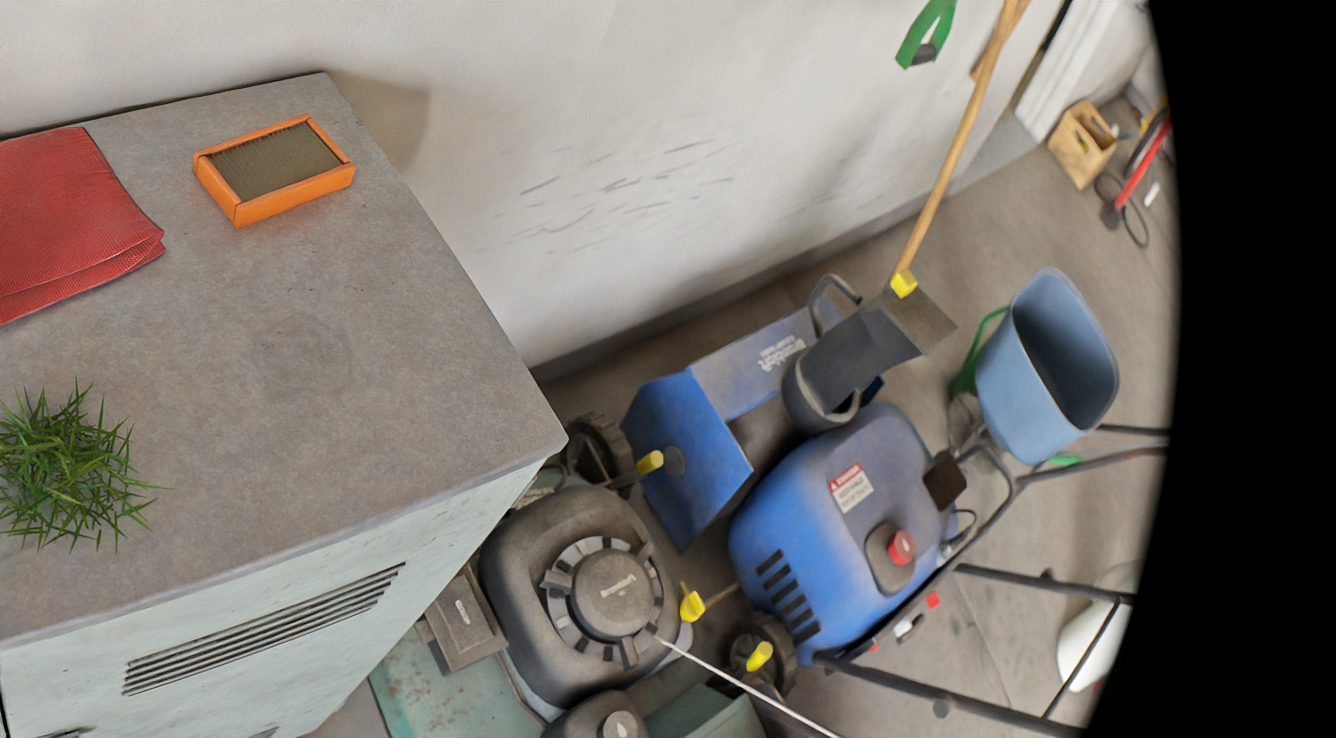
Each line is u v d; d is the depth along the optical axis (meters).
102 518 0.674
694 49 1.126
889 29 1.270
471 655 1.198
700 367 1.458
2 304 0.778
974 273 1.942
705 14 1.076
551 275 1.456
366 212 0.838
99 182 0.853
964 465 1.574
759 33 1.147
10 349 0.759
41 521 0.669
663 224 1.470
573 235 1.383
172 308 0.780
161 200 0.847
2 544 0.663
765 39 1.163
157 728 0.990
